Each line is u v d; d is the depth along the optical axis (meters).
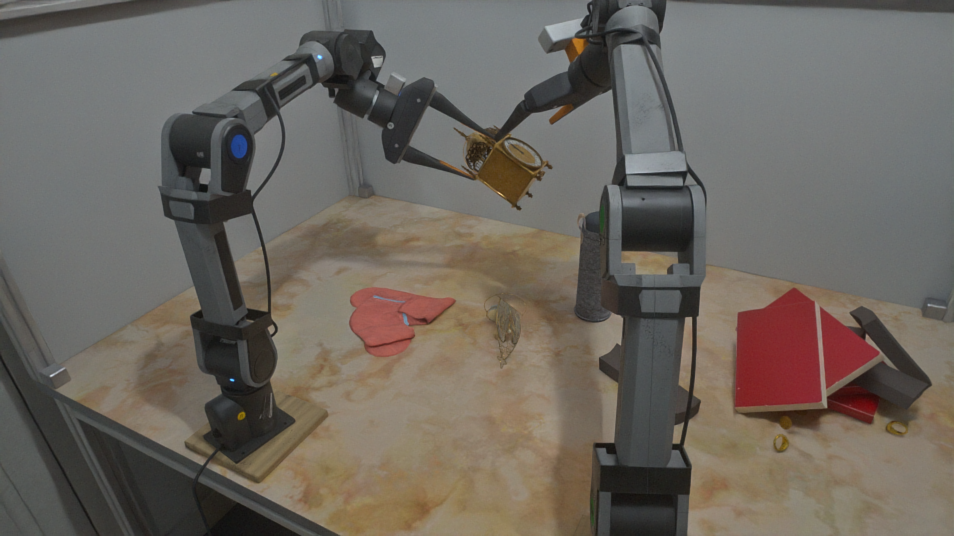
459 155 1.431
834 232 1.120
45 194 0.956
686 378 0.967
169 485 1.436
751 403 0.881
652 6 0.645
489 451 0.848
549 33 0.775
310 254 1.347
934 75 0.943
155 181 1.117
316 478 0.816
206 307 0.756
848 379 0.849
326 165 1.516
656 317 0.513
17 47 0.877
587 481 0.800
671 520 0.565
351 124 1.526
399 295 1.191
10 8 0.838
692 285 0.512
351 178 1.596
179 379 0.996
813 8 0.975
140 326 1.128
